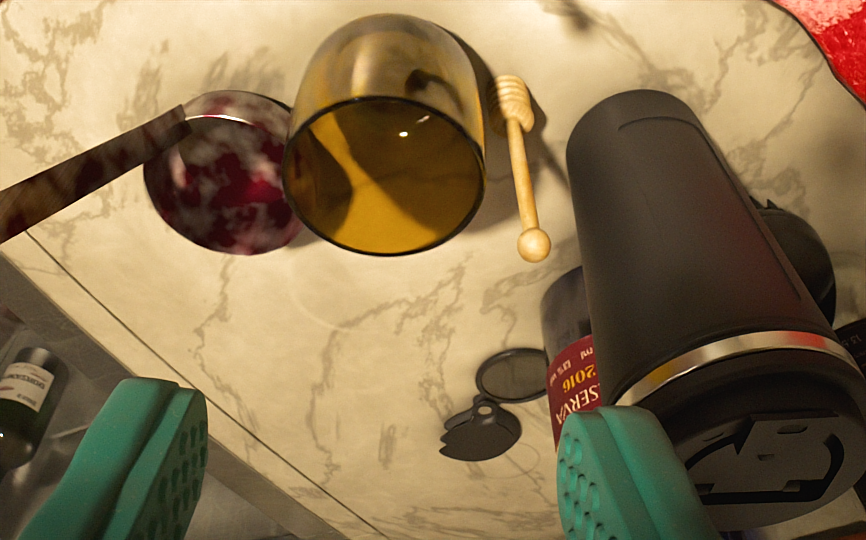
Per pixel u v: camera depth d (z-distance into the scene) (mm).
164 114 301
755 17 316
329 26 332
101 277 418
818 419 169
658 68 331
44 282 426
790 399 174
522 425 456
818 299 329
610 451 73
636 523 61
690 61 328
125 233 399
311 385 448
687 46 325
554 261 386
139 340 444
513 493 498
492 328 413
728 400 180
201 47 342
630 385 205
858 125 338
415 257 390
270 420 471
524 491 496
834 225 367
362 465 490
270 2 329
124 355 451
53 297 432
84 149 375
